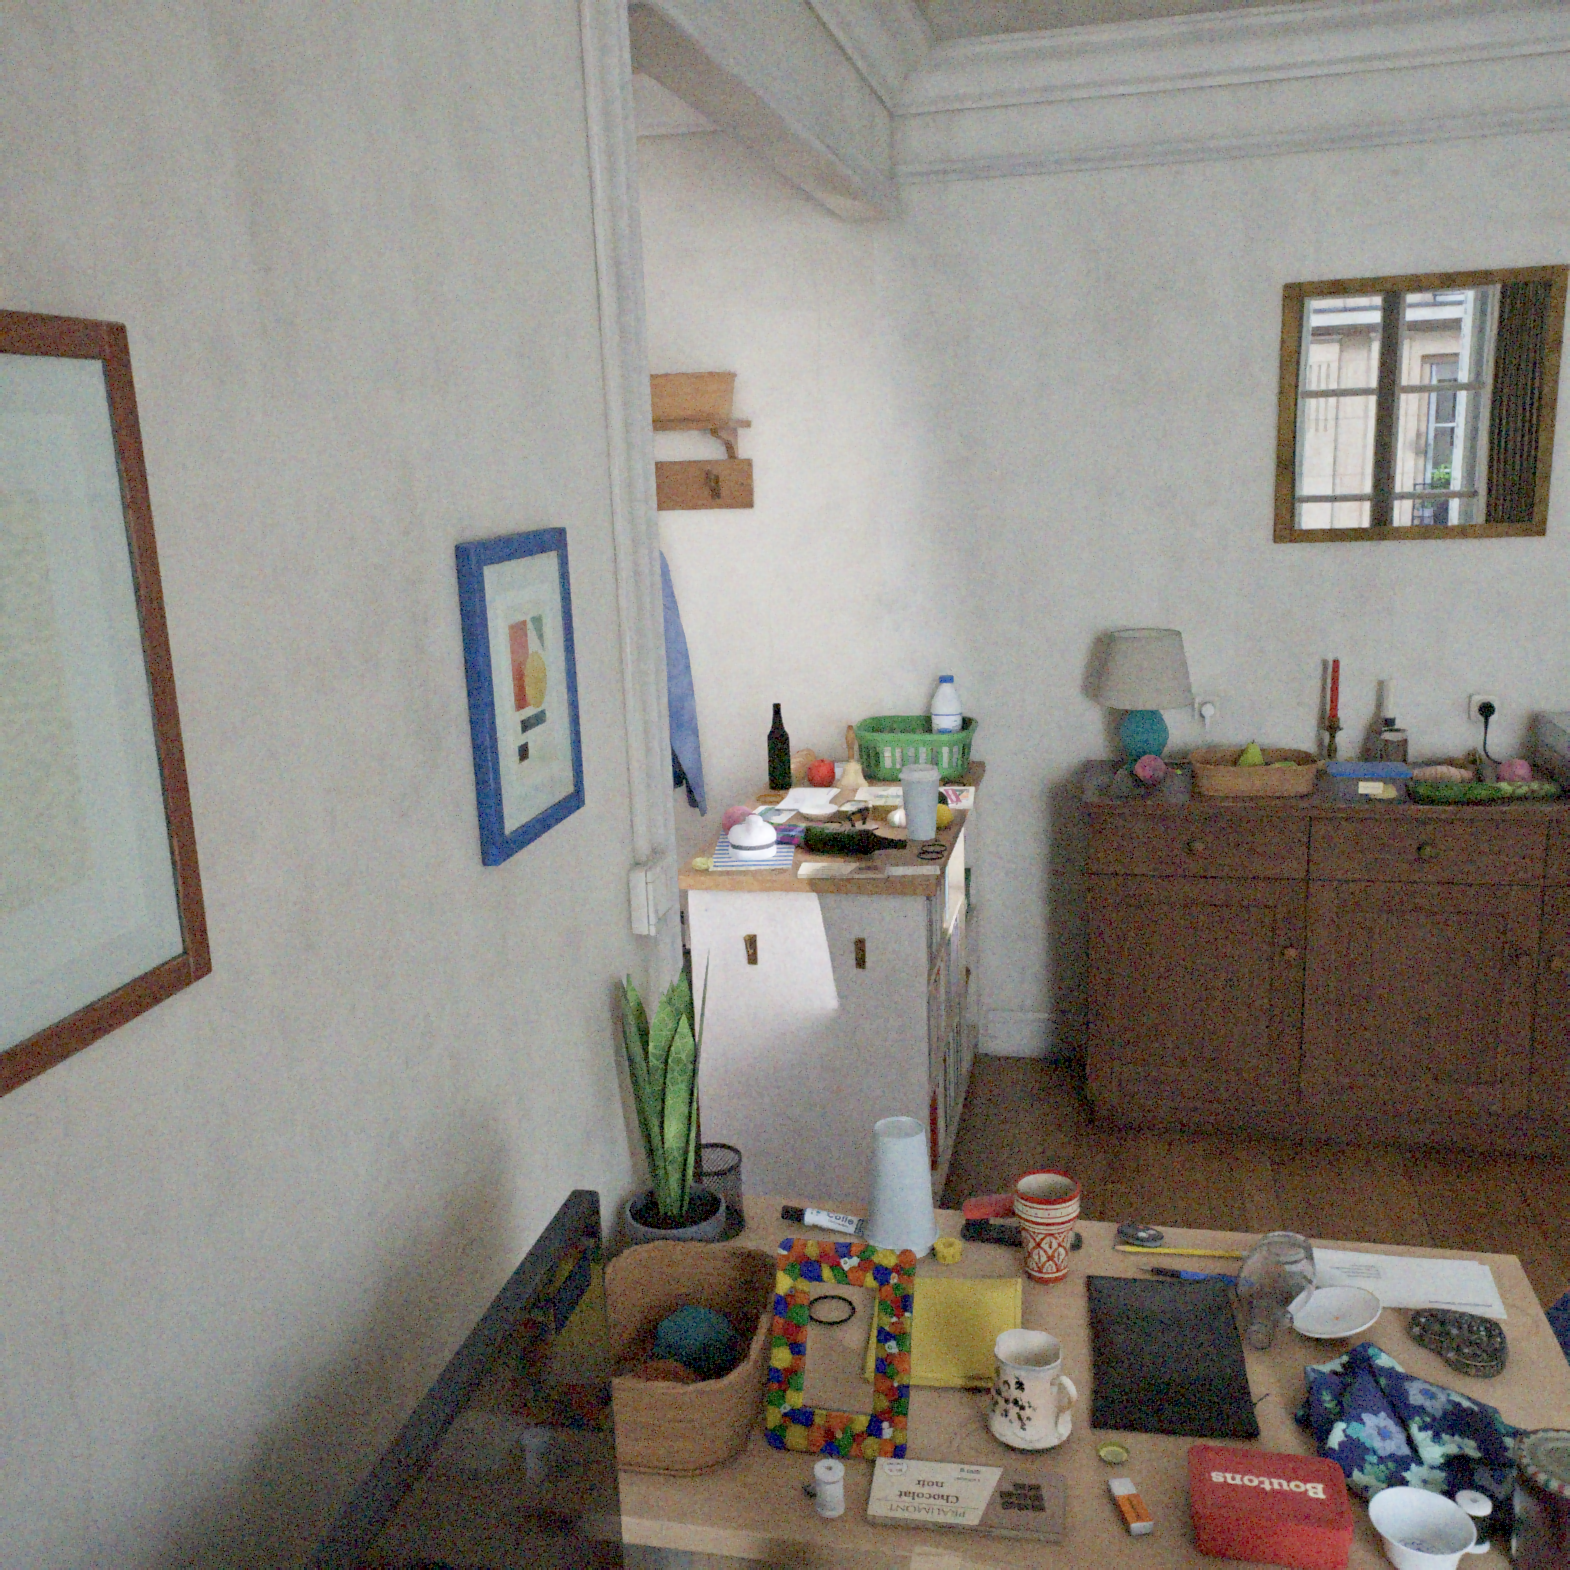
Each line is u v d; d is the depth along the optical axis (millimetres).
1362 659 3837
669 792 1966
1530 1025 3499
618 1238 1826
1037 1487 1438
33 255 836
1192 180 3670
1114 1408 1549
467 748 1387
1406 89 3532
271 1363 1083
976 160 3743
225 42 1010
